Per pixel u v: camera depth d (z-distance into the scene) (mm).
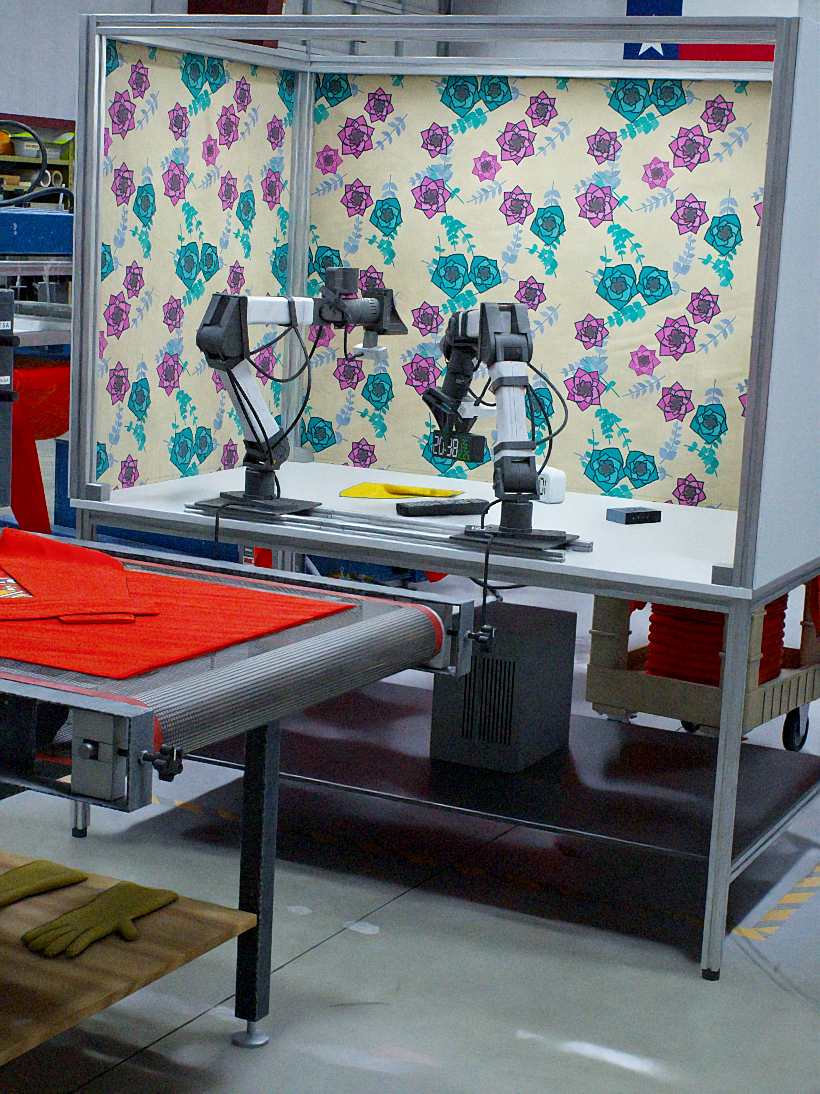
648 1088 3196
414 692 4813
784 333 3483
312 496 4374
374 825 4486
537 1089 3171
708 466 4499
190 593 2958
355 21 3723
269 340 4848
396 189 4762
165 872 4102
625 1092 3177
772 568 3603
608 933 3882
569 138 4546
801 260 3526
